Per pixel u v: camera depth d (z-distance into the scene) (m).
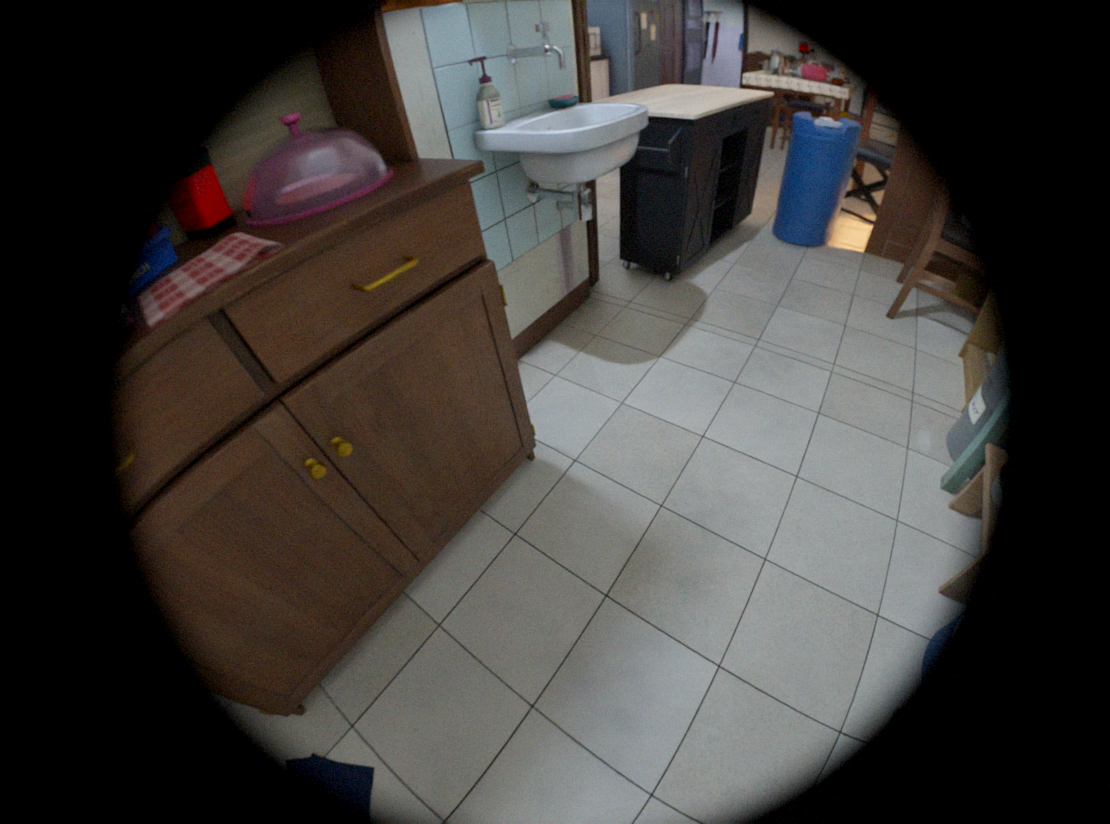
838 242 2.110
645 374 1.490
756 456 1.188
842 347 1.489
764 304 1.731
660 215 1.706
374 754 0.747
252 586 0.587
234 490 0.515
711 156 1.584
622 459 1.231
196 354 0.415
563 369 1.555
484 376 0.882
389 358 0.654
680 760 0.704
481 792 0.693
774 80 2.408
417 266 0.629
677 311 1.751
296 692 0.737
